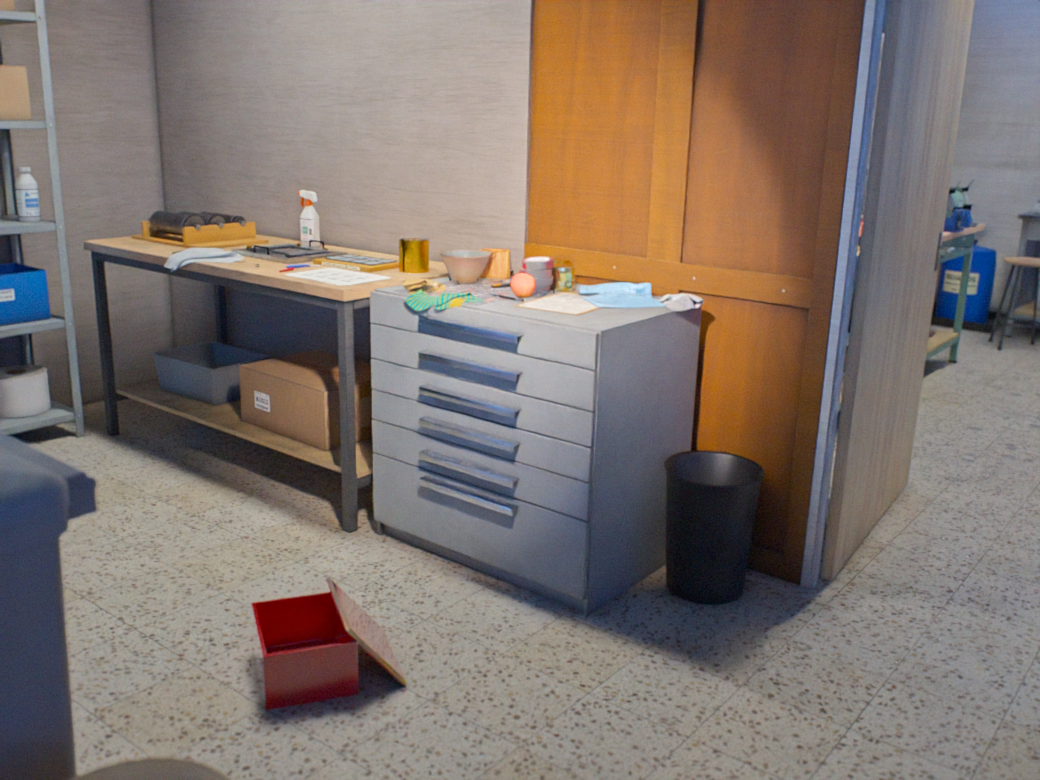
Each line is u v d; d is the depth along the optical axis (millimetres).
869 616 3042
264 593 3084
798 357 3099
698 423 3375
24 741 1700
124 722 2416
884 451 3625
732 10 3008
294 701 2503
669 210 3263
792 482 3176
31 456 1768
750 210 3102
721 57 3061
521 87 3536
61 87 4560
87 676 2605
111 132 4795
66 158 4643
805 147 2952
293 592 3096
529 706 2534
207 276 3774
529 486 3007
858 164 2851
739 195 3115
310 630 2781
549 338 2846
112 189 4855
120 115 4814
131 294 5044
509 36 3524
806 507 3162
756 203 3085
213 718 2444
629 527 3104
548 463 2942
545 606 3054
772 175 3034
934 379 5910
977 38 7484
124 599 3019
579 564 2944
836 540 3216
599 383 2799
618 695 2593
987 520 3808
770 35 2950
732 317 3215
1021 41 7302
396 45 3870
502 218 3709
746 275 3135
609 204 3423
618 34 3269
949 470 4352
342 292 3276
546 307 3041
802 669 2737
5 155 4401
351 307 3338
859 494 3384
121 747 2321
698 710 2535
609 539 3016
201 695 2538
